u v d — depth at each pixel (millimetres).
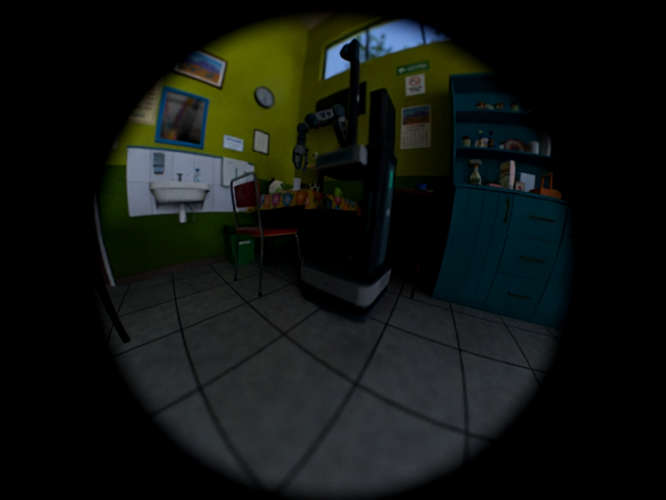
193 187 895
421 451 220
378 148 579
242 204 937
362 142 1476
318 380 450
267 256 1890
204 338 539
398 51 924
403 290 1165
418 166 1225
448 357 520
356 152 577
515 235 633
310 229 2191
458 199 807
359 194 1642
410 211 1367
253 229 969
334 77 1420
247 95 1225
